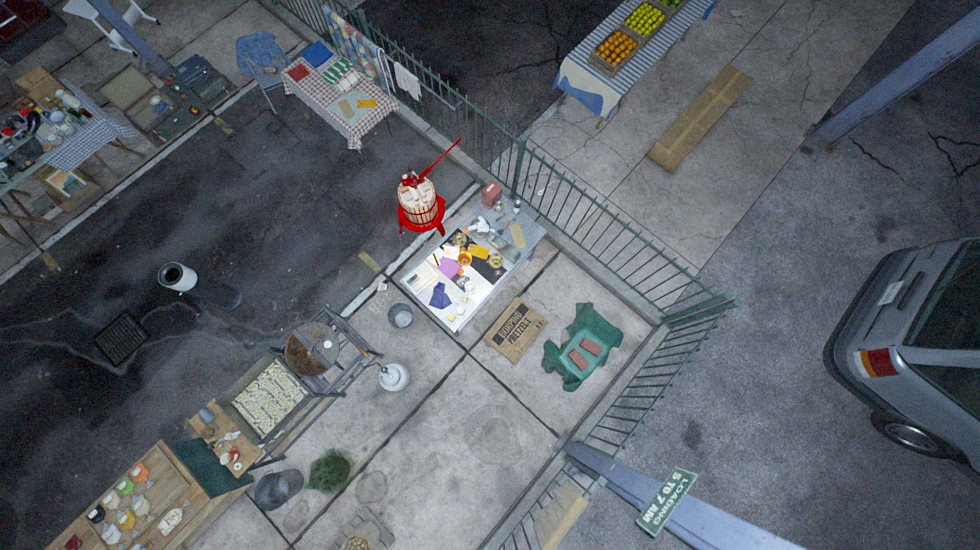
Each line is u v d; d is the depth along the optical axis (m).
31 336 4.651
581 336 4.096
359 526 3.885
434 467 4.270
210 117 5.457
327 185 5.175
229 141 5.353
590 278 4.835
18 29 5.078
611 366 4.554
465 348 4.610
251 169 5.239
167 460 3.465
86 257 4.912
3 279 4.838
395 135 5.376
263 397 3.778
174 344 4.624
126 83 5.236
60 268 4.874
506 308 4.742
